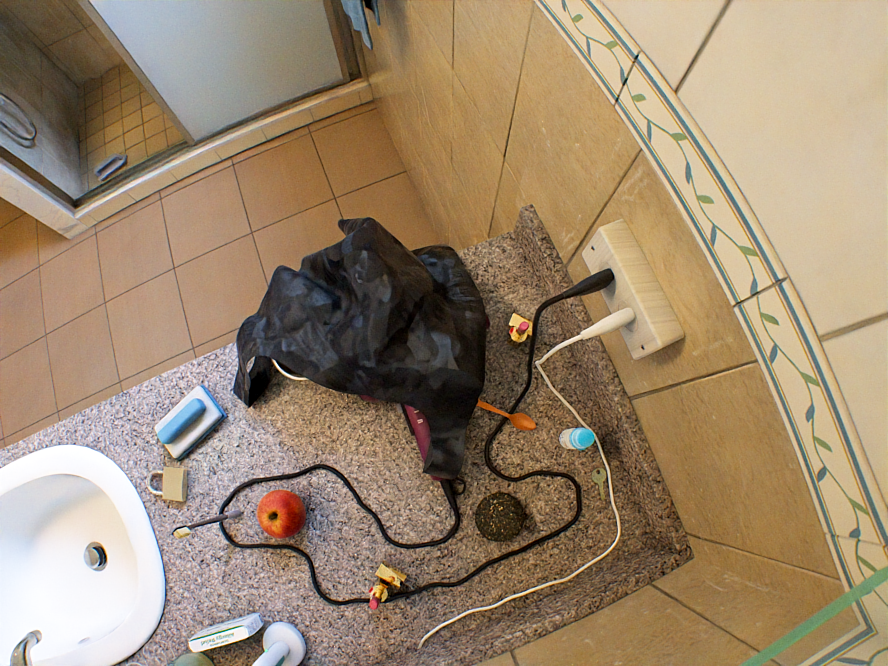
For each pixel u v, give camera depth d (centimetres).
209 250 167.2
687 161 32.7
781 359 30.5
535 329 51.3
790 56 19.9
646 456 59.6
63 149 162.6
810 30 18.2
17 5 143.1
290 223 168.9
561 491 67.0
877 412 22.8
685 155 32.6
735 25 22.3
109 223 171.3
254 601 63.6
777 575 38.0
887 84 16.2
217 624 62.3
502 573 64.4
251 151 176.7
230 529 66.1
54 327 161.6
